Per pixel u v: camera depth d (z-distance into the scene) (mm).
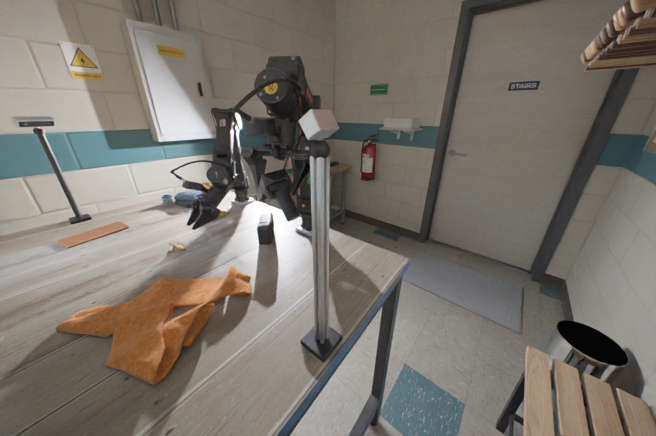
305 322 486
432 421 1042
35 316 494
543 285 1879
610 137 1446
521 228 1980
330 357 417
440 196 2338
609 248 1308
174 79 1365
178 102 1409
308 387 371
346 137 2721
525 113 1750
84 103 1203
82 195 1283
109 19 1197
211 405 347
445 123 2002
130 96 1332
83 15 1129
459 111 2018
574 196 1620
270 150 464
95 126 1255
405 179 2403
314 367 400
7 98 1024
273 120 401
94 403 348
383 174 2551
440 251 2330
